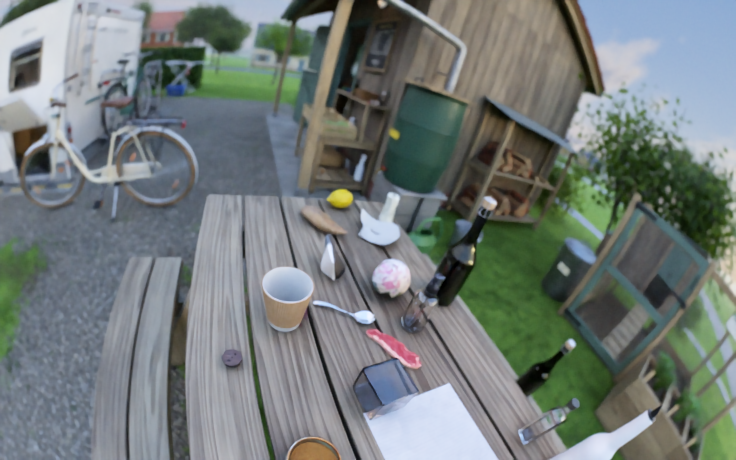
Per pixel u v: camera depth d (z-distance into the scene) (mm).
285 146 3847
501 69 2455
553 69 2623
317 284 713
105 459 330
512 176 2880
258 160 3202
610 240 1697
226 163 2929
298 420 412
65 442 442
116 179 1604
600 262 1778
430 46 2105
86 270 1197
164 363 650
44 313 824
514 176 2927
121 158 1541
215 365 449
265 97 7378
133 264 899
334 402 461
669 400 822
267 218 900
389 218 1055
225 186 2493
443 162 2224
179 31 22034
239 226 823
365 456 382
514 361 1579
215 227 786
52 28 857
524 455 405
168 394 590
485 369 598
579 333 1953
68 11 871
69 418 543
